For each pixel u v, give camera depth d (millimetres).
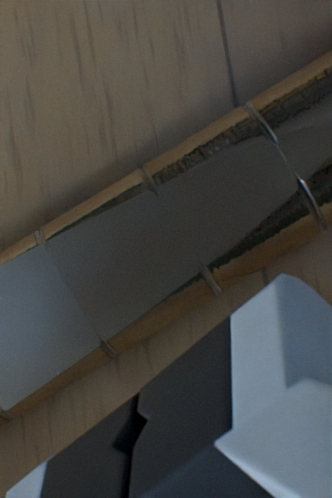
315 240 143
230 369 78
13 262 132
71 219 132
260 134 128
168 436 78
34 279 131
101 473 82
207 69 148
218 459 73
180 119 147
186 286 130
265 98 131
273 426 67
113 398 140
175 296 130
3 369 132
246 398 73
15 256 132
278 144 127
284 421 67
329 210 130
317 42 148
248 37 149
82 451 87
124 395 140
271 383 72
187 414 78
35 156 147
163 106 147
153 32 150
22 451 139
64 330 131
